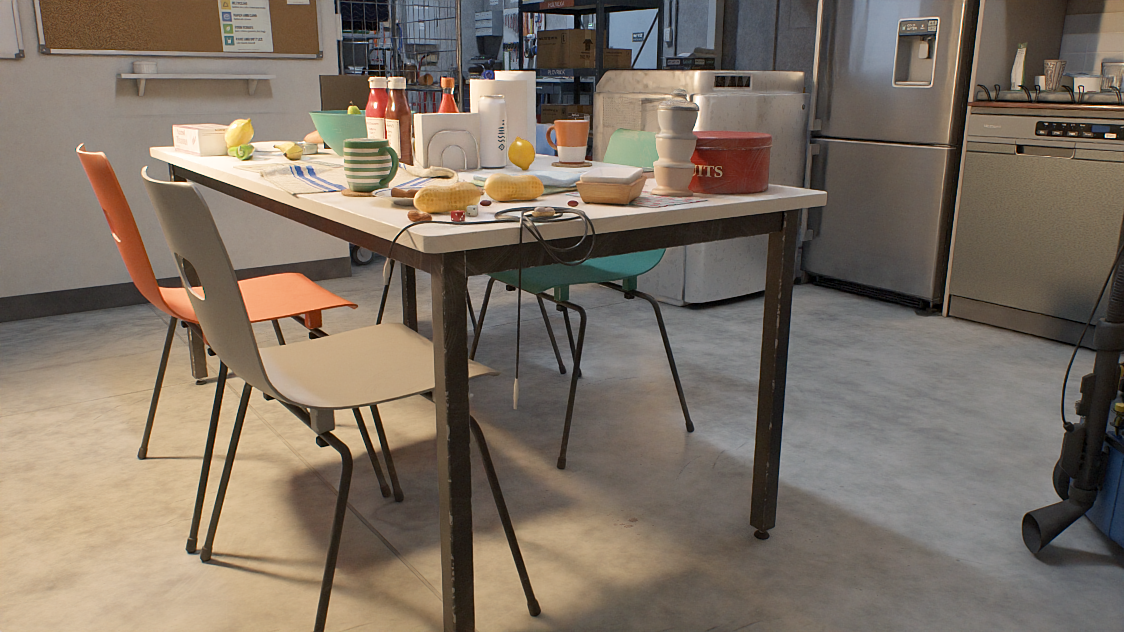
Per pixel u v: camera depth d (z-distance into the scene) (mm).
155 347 3113
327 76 2493
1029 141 3163
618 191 1447
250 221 3895
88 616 1566
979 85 3182
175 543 1811
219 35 3642
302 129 3943
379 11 4864
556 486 2073
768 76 3612
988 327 3424
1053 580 1696
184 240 1278
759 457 1798
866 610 1597
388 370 1549
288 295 2060
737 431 2402
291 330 3330
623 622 1557
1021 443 2334
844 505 1989
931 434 2389
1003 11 3332
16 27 3227
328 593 1321
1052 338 3231
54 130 3381
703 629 1539
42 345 3129
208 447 1770
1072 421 2486
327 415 1388
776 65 7333
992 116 3259
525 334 3296
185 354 3037
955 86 3338
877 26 3556
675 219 1428
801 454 2258
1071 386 2770
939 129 3412
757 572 1717
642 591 1652
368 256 4481
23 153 3338
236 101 3751
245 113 3783
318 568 1723
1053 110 3084
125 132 3527
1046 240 3170
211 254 1223
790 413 2533
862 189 3729
